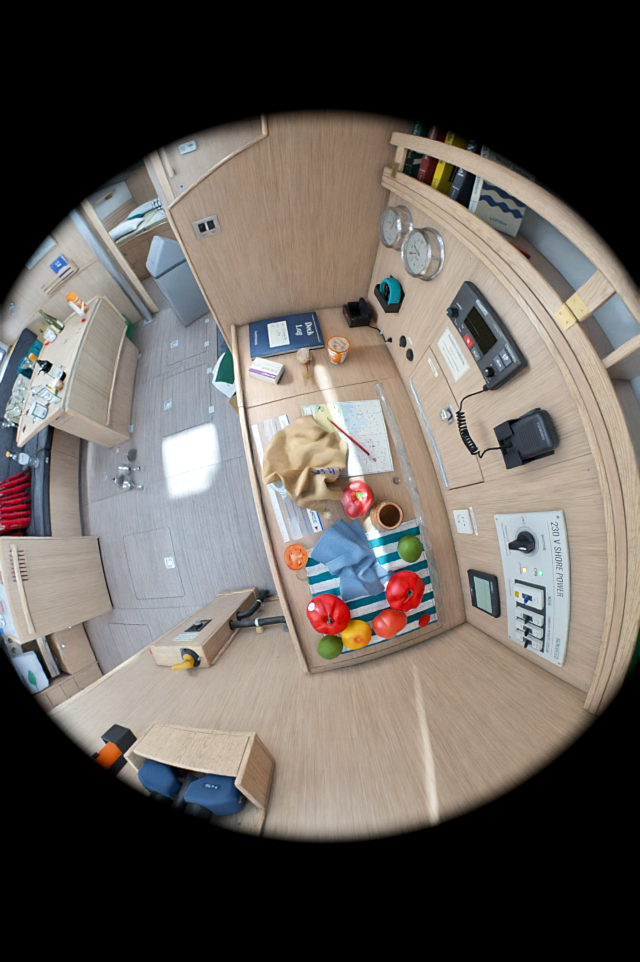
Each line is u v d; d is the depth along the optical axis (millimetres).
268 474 544
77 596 897
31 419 728
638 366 99
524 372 246
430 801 83
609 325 154
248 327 676
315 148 164
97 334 968
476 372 350
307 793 136
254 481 567
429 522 581
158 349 1607
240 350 658
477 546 464
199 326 1651
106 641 1139
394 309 518
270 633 808
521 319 211
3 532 601
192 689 432
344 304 663
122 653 1135
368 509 583
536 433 231
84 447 1431
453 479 523
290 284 565
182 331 1642
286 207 312
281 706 375
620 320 126
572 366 149
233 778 131
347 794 129
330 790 140
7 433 760
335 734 271
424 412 581
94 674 943
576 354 138
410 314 483
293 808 105
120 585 1254
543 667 224
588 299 92
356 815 87
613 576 118
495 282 219
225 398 1524
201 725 291
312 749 237
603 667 89
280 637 761
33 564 623
